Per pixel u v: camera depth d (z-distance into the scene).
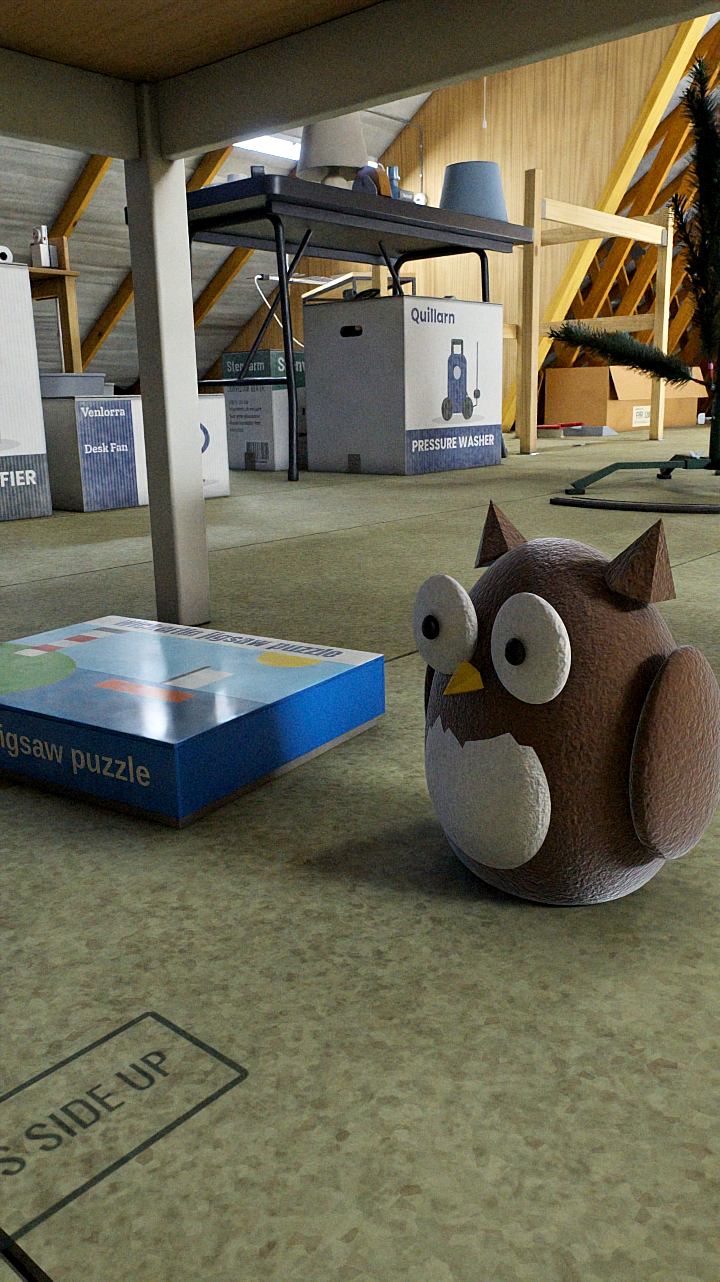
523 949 0.393
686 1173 0.280
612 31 0.583
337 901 0.433
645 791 0.377
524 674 0.385
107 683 0.601
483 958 0.387
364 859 0.472
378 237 3.063
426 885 0.446
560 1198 0.272
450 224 2.895
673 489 2.184
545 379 5.385
